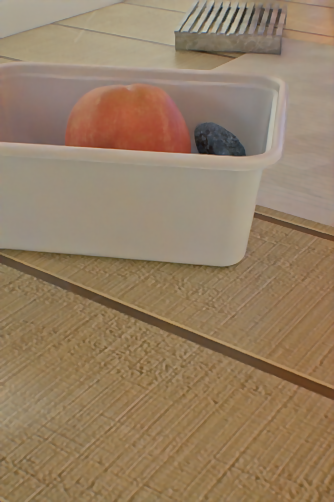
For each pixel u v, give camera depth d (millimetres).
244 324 439
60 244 497
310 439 360
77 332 432
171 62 873
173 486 335
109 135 485
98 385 393
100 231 486
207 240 477
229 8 1017
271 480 338
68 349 419
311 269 490
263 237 525
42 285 474
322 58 885
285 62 872
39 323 439
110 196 468
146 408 378
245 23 925
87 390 390
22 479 339
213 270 489
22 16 978
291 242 519
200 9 987
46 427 367
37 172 466
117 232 484
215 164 433
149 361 410
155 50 914
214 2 1027
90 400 383
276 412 376
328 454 352
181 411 376
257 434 363
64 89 586
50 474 341
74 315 446
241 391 389
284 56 892
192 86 569
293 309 451
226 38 898
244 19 942
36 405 380
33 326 437
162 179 455
